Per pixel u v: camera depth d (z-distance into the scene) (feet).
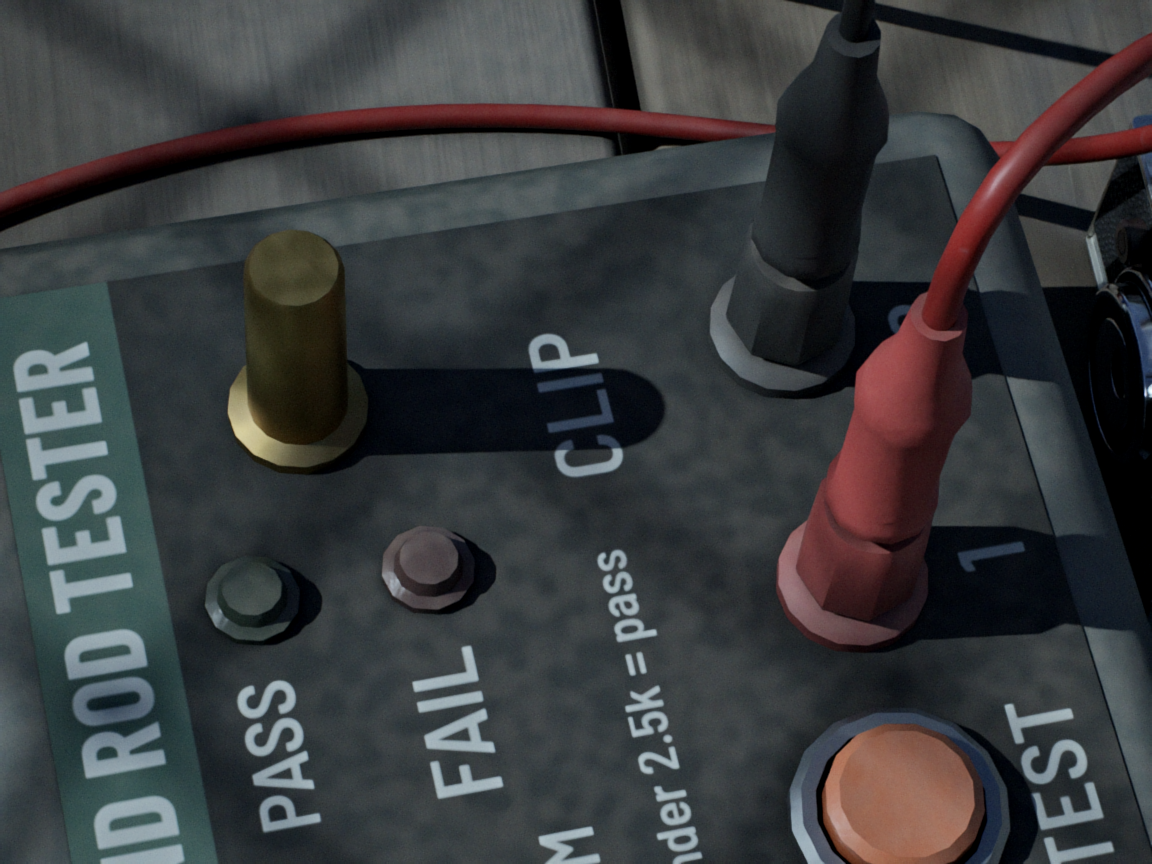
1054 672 1.098
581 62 1.395
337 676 1.070
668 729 1.075
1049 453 1.136
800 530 1.102
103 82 1.366
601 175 1.165
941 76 1.412
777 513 1.112
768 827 1.064
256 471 1.098
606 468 1.112
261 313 1.021
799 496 1.116
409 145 1.369
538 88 1.388
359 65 1.383
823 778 1.073
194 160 1.355
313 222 1.144
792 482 1.118
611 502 1.107
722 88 1.397
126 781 1.047
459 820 1.054
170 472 1.094
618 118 1.372
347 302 1.128
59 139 1.352
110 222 1.339
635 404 1.124
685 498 1.111
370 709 1.067
